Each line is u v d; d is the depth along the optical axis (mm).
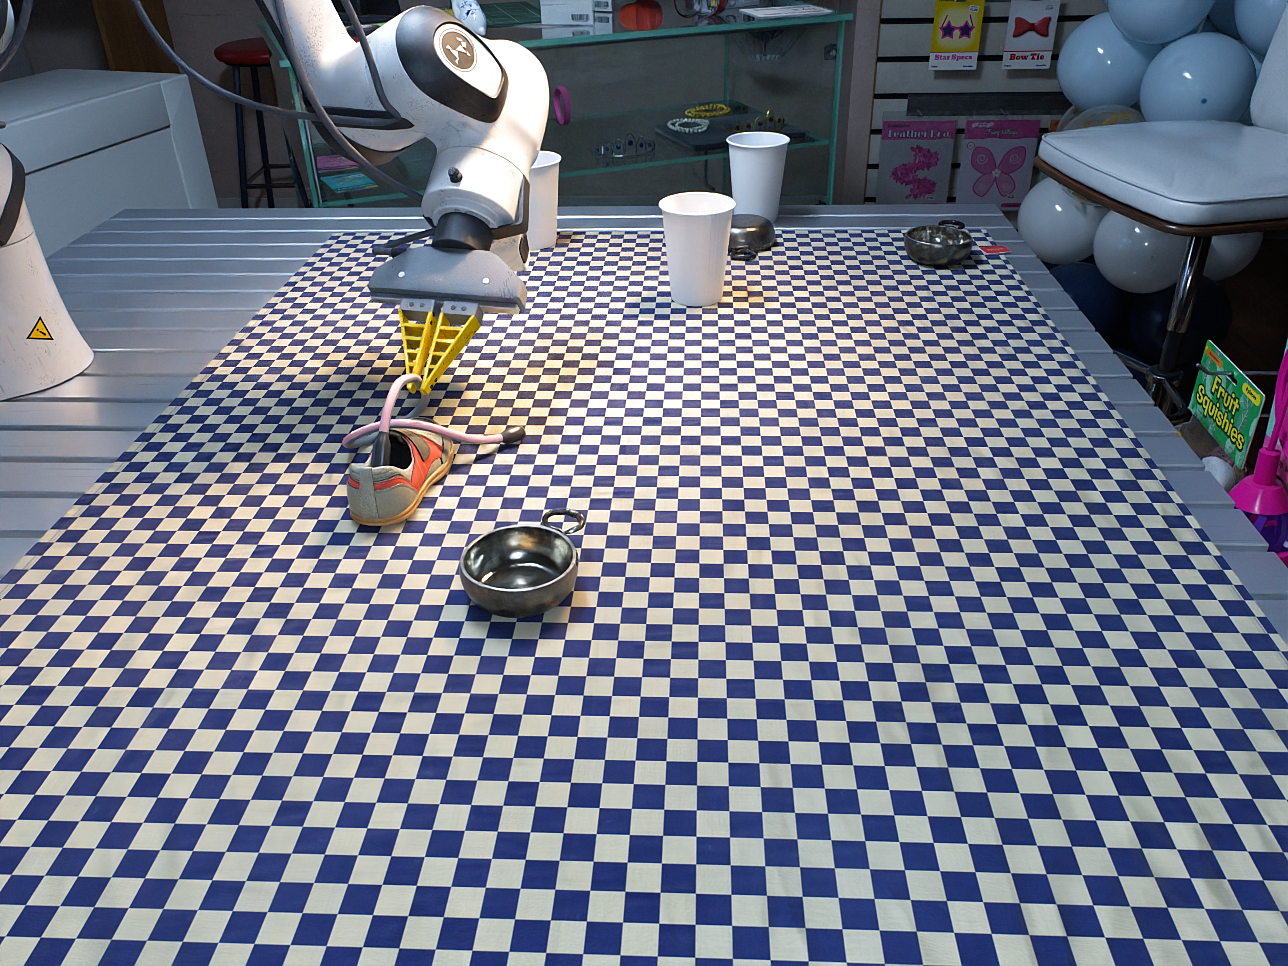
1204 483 857
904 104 3047
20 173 1013
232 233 1479
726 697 653
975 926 512
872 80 3080
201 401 1023
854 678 665
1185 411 1751
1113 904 521
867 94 3100
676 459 907
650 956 502
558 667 680
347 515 842
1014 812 571
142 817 581
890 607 726
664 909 524
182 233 1484
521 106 954
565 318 1185
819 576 758
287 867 550
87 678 681
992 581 749
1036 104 3024
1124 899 523
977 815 570
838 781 593
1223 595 730
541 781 597
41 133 1989
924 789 586
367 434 878
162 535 822
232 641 710
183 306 1243
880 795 583
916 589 743
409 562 784
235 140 3761
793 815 573
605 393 1020
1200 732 619
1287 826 560
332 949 509
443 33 884
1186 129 1737
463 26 898
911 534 802
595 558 783
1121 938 505
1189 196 1489
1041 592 737
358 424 975
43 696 667
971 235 1402
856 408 982
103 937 517
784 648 691
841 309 1190
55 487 890
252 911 528
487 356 1100
